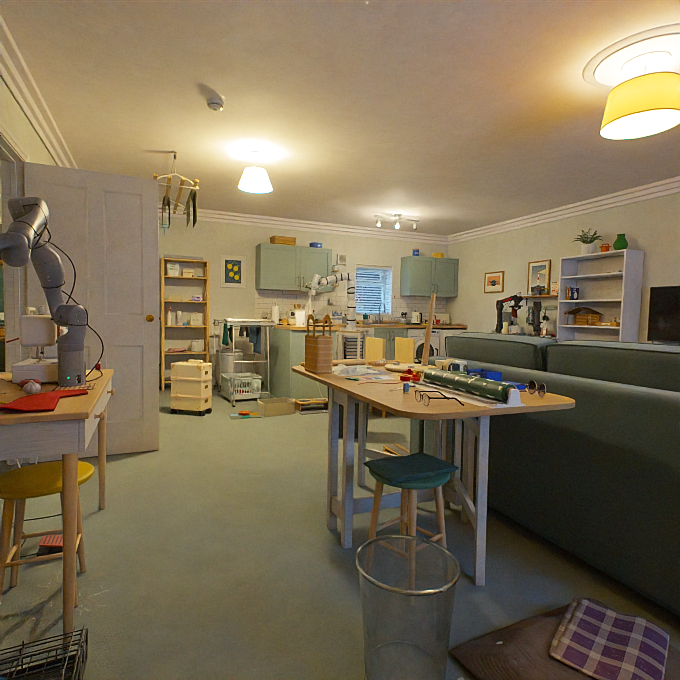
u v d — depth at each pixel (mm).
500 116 3174
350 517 2007
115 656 1381
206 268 6258
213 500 2494
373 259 7367
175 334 6212
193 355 6322
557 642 1358
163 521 2241
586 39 2312
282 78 2716
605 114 2537
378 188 4986
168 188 4124
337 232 7063
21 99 2864
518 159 4020
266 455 3289
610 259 5153
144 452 3318
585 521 1825
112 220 3164
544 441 2005
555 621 1463
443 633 1211
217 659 1370
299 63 2552
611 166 4188
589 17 2149
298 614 1572
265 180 3879
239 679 1299
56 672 1303
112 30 2313
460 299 7622
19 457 1332
